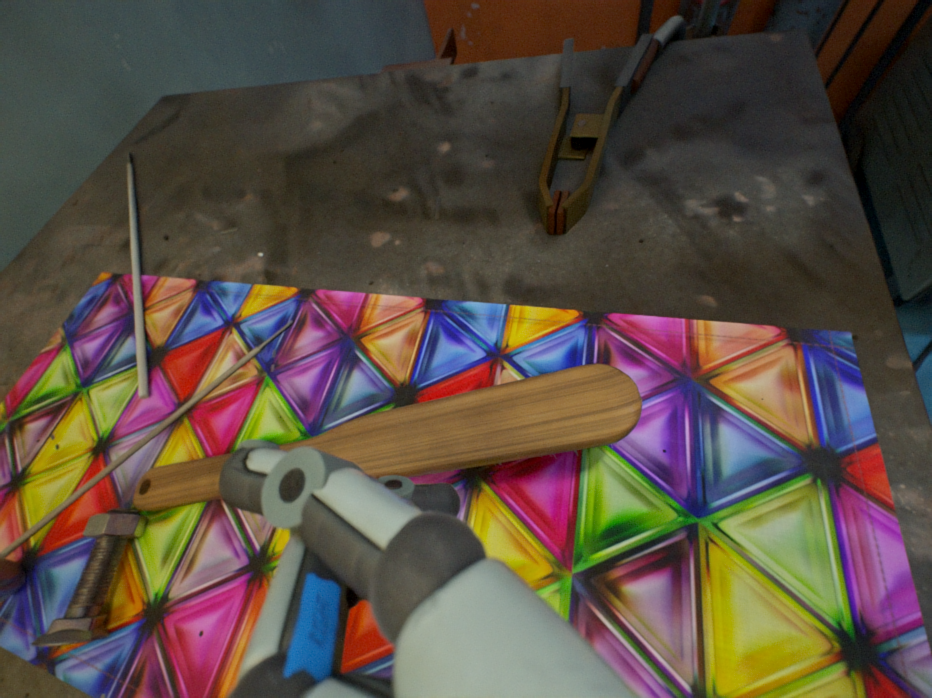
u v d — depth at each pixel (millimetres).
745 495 158
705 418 175
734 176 238
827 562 143
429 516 58
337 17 813
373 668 157
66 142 414
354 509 60
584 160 272
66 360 283
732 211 226
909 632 131
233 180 354
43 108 393
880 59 720
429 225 273
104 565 185
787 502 154
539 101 315
